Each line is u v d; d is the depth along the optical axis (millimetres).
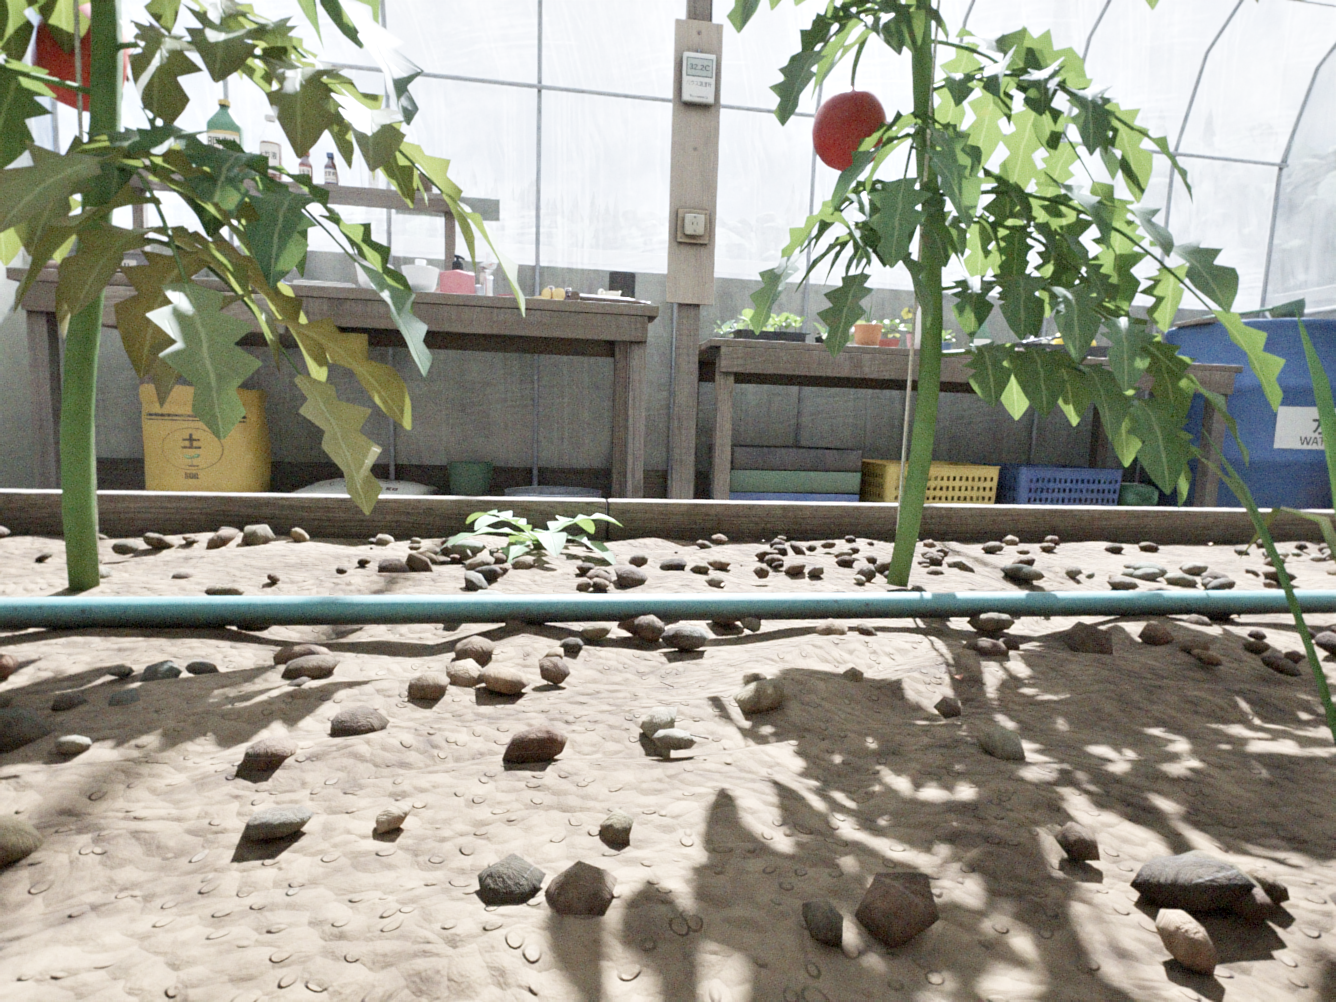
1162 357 469
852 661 395
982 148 641
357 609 403
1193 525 893
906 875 185
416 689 313
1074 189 531
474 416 2770
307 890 187
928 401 554
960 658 384
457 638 417
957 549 779
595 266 2781
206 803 227
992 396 516
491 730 287
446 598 414
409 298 428
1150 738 309
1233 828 242
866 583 585
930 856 216
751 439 2952
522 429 2803
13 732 258
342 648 393
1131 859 219
